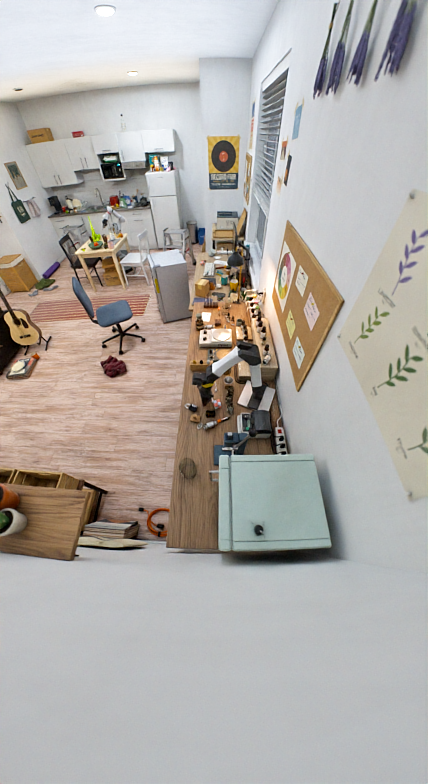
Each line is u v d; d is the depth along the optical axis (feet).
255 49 5.692
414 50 0.986
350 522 1.903
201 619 0.668
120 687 0.330
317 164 2.416
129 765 0.198
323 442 2.542
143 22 4.009
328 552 2.257
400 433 1.378
